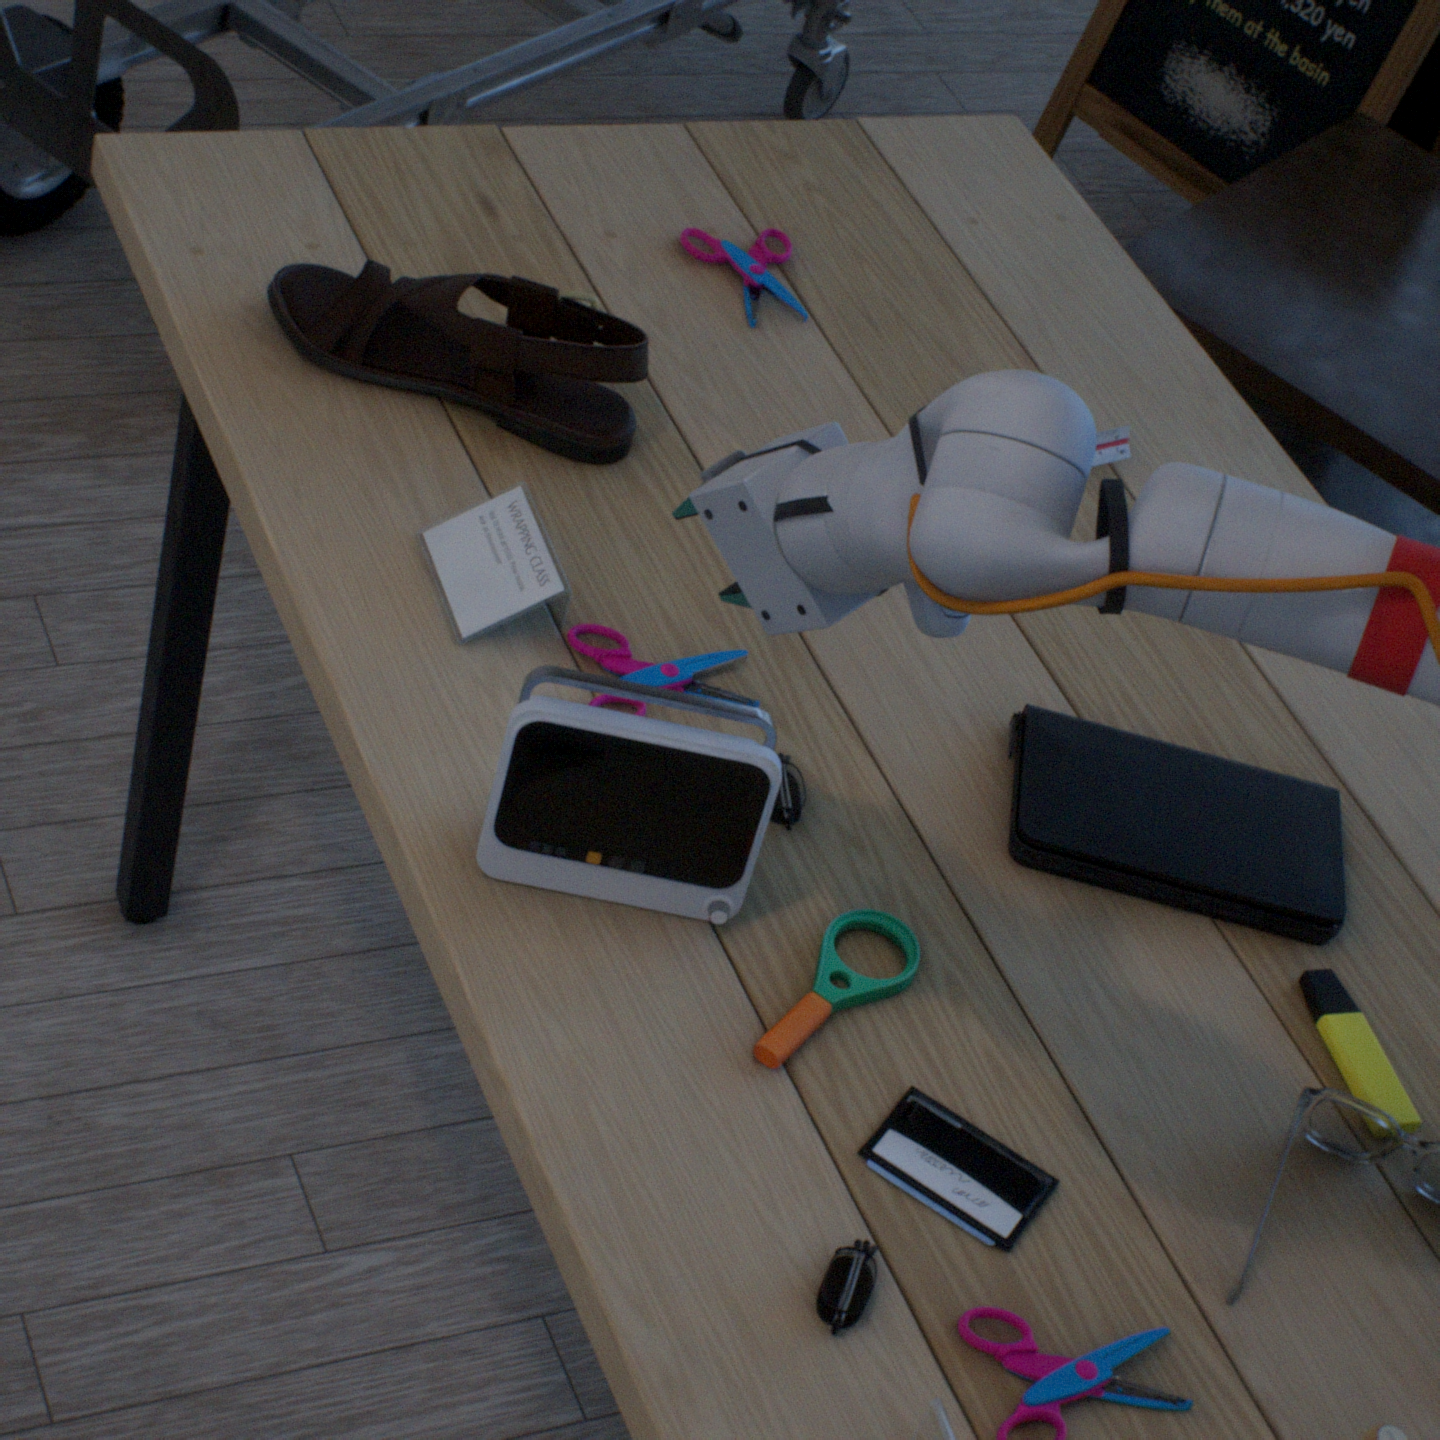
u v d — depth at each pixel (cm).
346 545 186.8
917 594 141.8
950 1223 157.3
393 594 184.4
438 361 200.8
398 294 198.4
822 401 212.3
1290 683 201.1
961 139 246.5
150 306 205.5
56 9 364.3
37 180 324.1
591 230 221.6
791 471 142.1
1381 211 318.6
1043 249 236.3
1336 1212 165.0
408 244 214.1
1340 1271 161.7
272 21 323.3
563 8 344.2
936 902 175.9
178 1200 234.8
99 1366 221.5
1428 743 199.9
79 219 332.0
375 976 258.0
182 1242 231.8
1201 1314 157.2
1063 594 122.7
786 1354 148.1
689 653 187.4
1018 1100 165.4
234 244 208.6
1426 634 120.7
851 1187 157.6
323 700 178.8
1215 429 222.7
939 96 404.6
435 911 164.9
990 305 228.1
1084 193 394.5
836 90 387.7
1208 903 179.8
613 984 164.2
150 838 247.6
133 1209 233.0
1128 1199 161.8
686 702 163.6
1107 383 223.7
